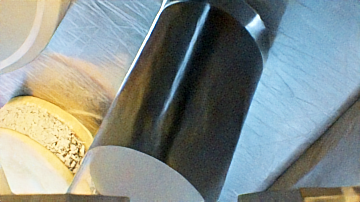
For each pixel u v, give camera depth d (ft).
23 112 1.608
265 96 1.328
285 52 1.226
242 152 1.482
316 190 0.550
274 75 1.277
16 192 1.747
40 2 1.239
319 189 0.552
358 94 1.235
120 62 1.428
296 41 1.197
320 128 1.333
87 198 0.605
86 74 1.503
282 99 1.315
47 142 1.589
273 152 1.440
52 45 1.478
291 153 1.420
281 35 1.201
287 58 1.234
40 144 1.577
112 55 1.422
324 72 1.223
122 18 1.330
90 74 1.498
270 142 1.421
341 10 1.112
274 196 0.624
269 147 1.433
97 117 1.605
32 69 1.570
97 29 1.382
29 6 1.251
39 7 1.250
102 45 1.412
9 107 1.645
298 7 1.142
